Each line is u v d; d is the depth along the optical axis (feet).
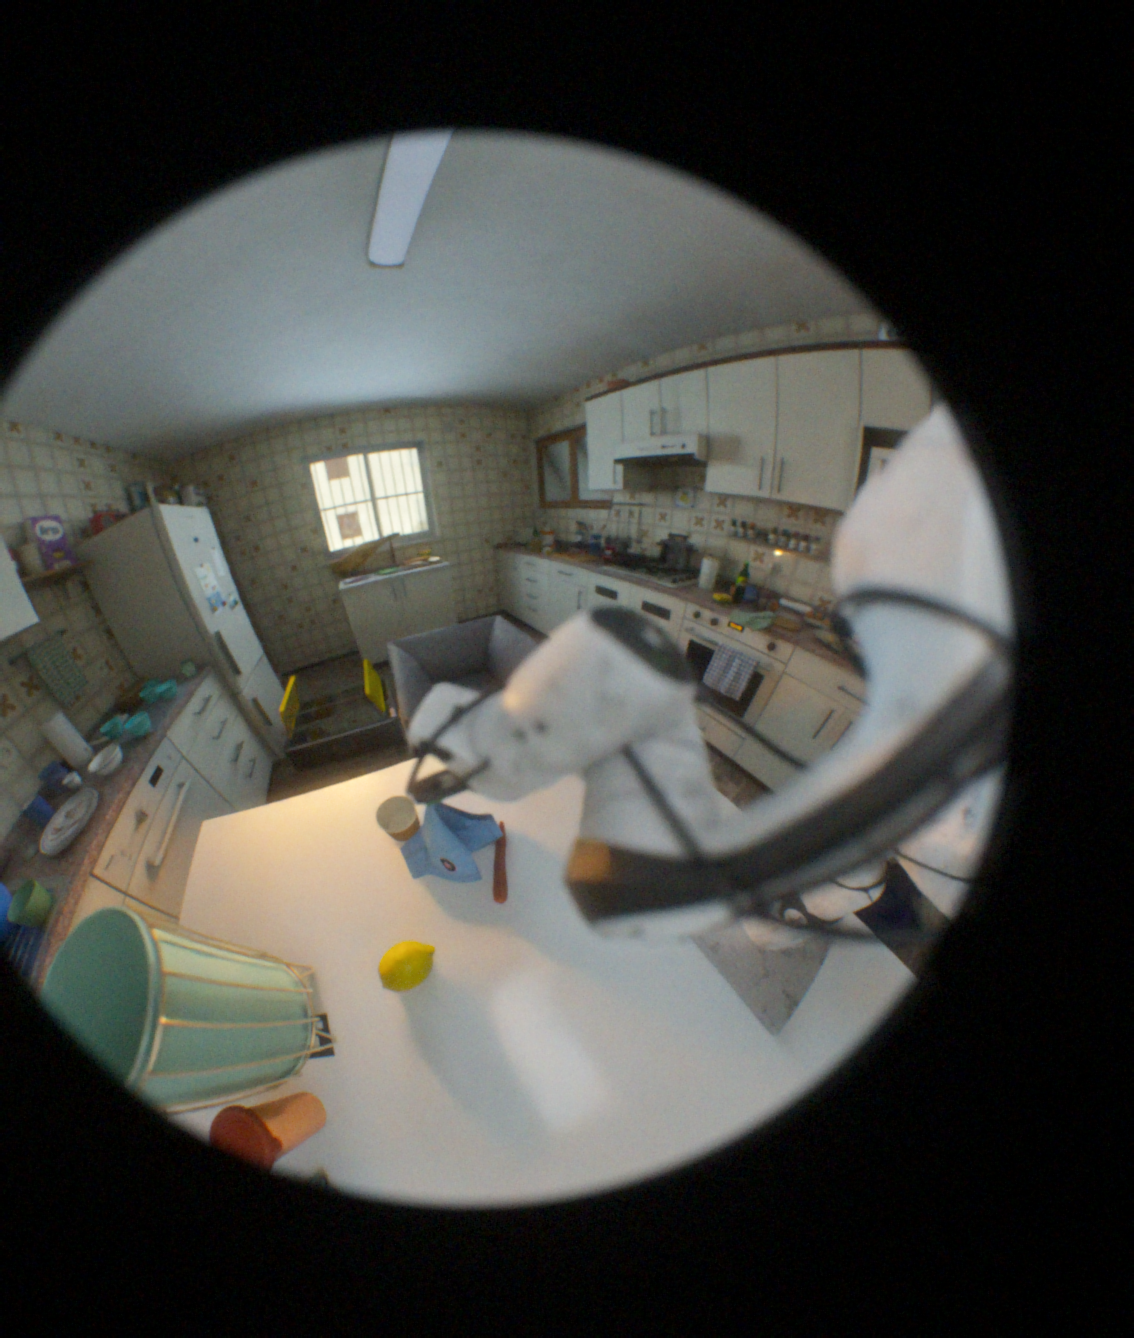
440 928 1.213
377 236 0.931
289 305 1.666
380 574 7.551
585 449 6.862
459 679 4.994
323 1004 0.802
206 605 3.769
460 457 7.951
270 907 1.251
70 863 0.746
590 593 6.384
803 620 2.835
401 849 1.635
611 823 0.427
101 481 2.326
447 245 1.246
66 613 1.905
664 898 0.275
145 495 3.477
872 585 0.168
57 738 1.415
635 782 0.458
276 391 3.741
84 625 2.260
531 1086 0.469
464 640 4.934
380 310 2.295
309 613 8.516
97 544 2.151
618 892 0.322
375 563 8.677
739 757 3.680
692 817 0.356
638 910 0.293
